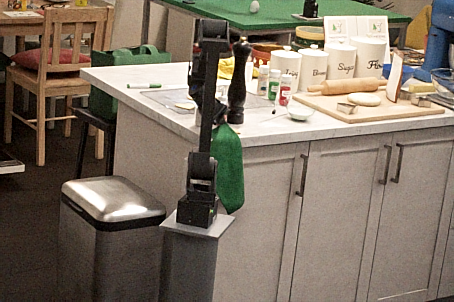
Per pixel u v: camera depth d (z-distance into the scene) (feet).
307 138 11.846
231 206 11.428
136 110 12.561
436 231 13.663
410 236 13.424
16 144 19.858
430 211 13.475
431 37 14.621
